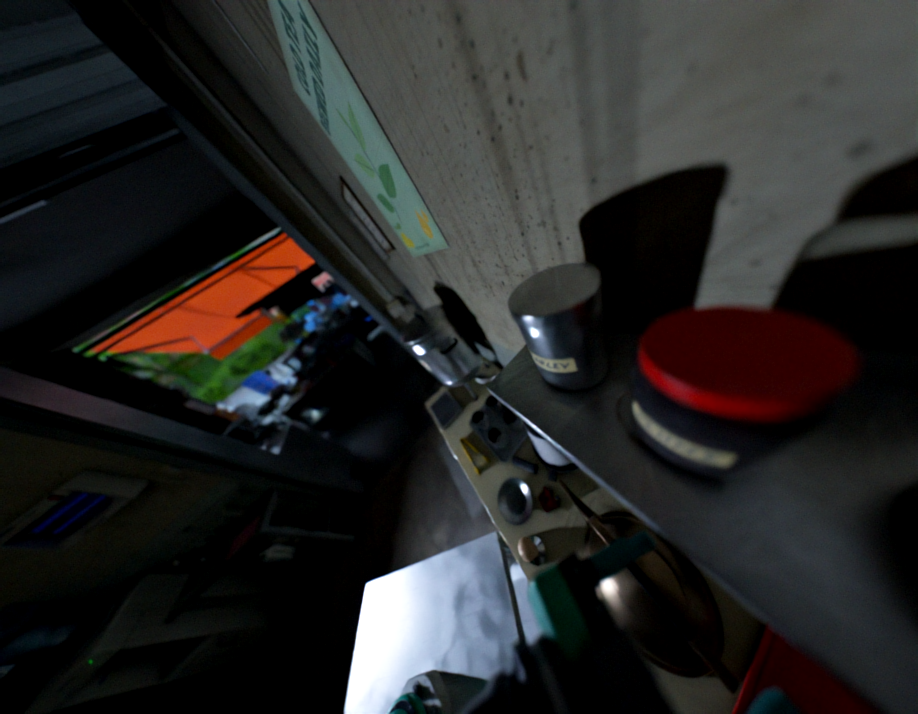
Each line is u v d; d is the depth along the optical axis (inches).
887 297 5.26
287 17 14.14
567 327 7.90
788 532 5.29
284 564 58.50
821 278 5.80
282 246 164.11
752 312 4.87
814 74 4.12
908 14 3.34
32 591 40.40
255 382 250.14
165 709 45.97
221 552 49.21
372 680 22.07
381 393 126.42
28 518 35.03
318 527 62.21
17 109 22.92
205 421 149.13
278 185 42.09
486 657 19.37
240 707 50.24
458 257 21.49
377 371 142.82
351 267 53.26
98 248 89.51
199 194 98.21
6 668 33.83
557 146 8.15
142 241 101.52
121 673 43.40
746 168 5.43
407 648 22.44
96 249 89.33
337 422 128.73
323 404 136.87
